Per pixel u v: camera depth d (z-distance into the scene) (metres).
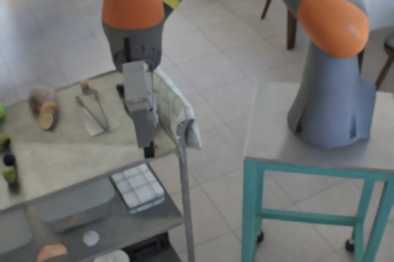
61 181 1.491
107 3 1.078
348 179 2.619
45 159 1.562
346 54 1.354
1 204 1.430
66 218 1.755
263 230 2.412
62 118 1.704
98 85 1.830
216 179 2.669
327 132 1.550
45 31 3.890
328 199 2.529
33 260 1.674
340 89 1.481
